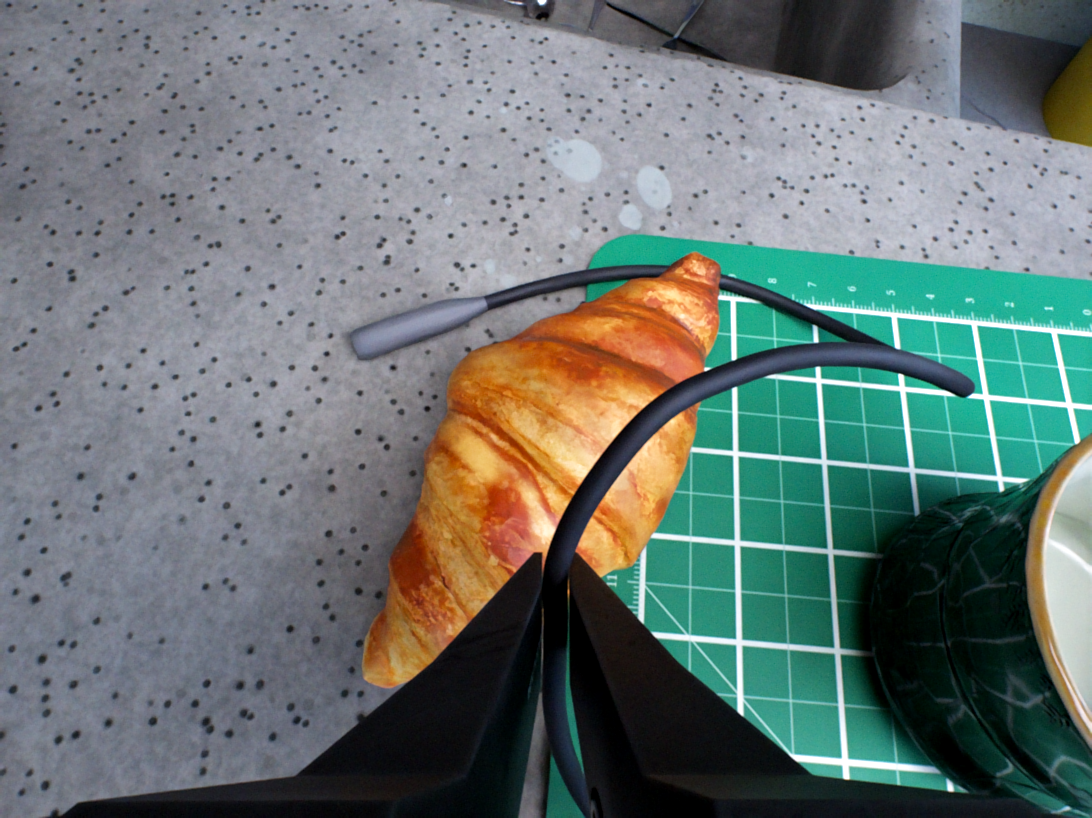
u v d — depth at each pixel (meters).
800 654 0.177
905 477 0.197
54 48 0.240
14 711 0.164
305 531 0.184
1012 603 0.121
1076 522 0.177
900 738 0.171
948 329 0.216
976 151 0.248
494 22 0.257
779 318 0.214
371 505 0.187
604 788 0.087
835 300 0.218
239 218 0.219
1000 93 1.456
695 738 0.072
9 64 0.236
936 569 0.155
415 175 0.229
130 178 0.222
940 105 0.338
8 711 0.164
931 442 0.201
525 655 0.096
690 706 0.078
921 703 0.155
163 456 0.189
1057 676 0.111
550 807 0.161
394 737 0.072
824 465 0.197
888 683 0.162
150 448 0.189
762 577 0.184
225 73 0.240
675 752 0.070
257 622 0.174
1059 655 0.112
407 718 0.075
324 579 0.179
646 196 0.232
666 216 0.229
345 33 0.251
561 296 0.215
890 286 0.221
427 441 0.195
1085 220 0.240
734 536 0.187
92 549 0.178
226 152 0.228
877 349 0.121
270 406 0.196
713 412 0.201
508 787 0.089
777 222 0.231
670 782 0.059
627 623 0.096
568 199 0.229
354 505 0.187
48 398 0.193
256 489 0.187
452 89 0.244
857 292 0.219
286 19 0.251
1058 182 0.245
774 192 0.236
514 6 0.696
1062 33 1.507
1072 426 0.206
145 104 0.233
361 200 0.224
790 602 0.182
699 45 0.676
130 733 0.164
